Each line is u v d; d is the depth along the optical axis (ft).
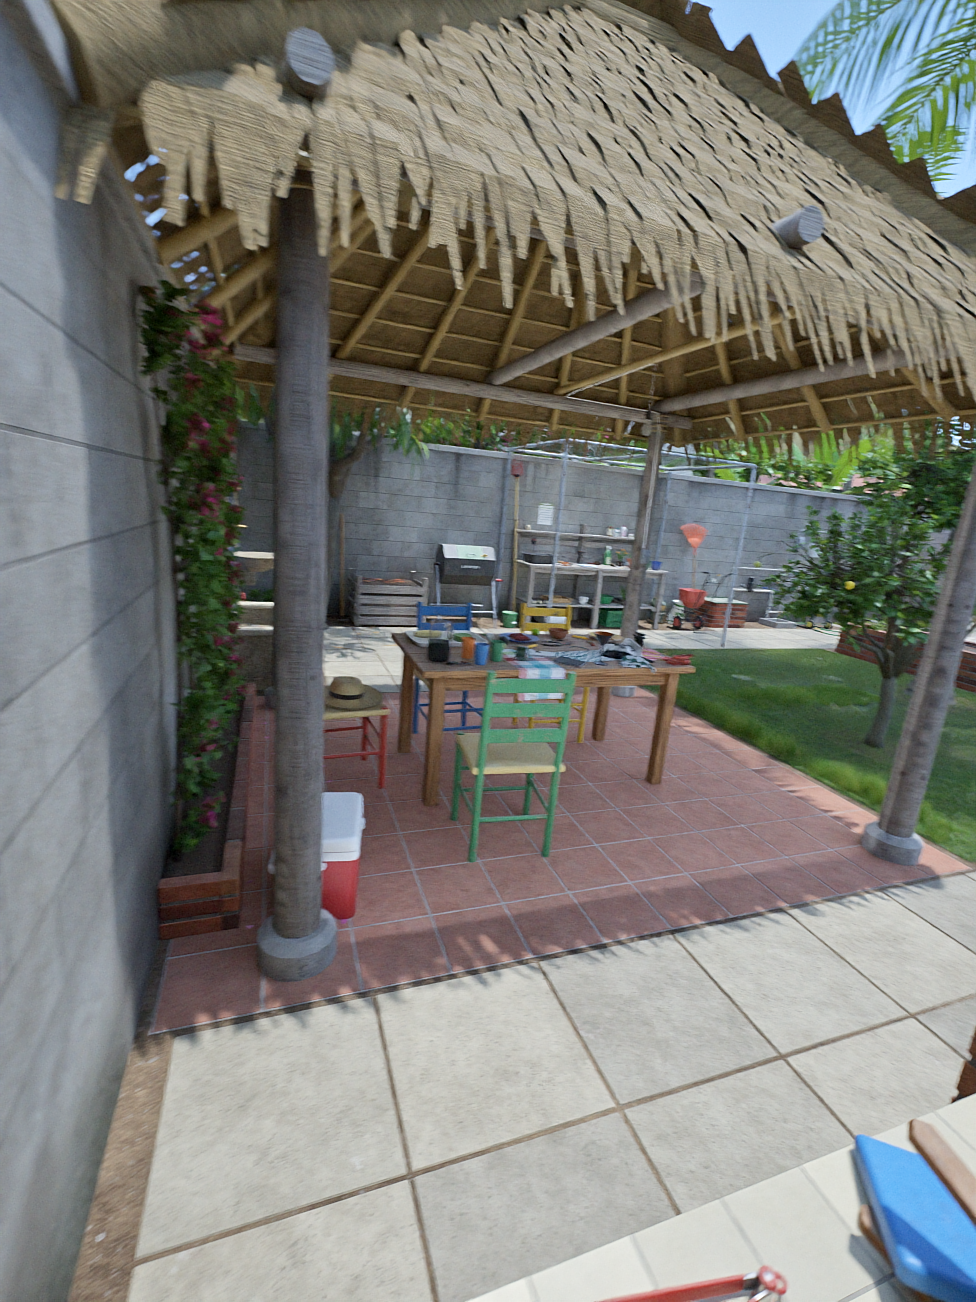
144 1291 3.794
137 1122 4.796
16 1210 2.984
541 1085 5.385
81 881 4.011
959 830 10.901
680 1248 1.846
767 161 7.324
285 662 5.691
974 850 10.192
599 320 9.351
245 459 22.907
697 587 31.714
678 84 7.964
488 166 4.712
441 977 6.531
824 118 8.632
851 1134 5.205
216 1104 4.975
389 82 4.947
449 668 9.618
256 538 23.737
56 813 3.549
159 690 6.806
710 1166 4.829
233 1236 4.111
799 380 11.533
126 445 5.282
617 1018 6.179
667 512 29.925
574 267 12.336
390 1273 3.988
